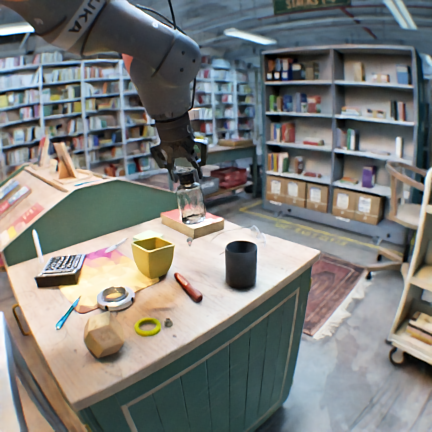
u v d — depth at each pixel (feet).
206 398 2.265
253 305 2.297
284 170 11.903
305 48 9.418
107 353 1.674
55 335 1.822
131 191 3.726
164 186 17.188
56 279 2.405
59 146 3.706
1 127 13.280
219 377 2.319
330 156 11.041
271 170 12.158
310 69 9.740
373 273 7.403
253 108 26.419
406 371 4.042
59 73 14.316
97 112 17.447
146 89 1.787
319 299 6.581
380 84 7.956
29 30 10.250
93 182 3.388
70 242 3.259
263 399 3.129
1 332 1.659
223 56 25.100
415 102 7.271
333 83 9.130
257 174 15.053
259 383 2.908
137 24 1.371
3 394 1.148
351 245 9.167
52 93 14.929
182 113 1.971
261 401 3.106
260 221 11.551
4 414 1.017
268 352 2.841
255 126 26.964
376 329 5.315
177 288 2.469
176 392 1.971
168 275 2.673
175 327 1.991
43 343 1.723
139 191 3.810
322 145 10.619
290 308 2.934
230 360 2.370
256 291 2.389
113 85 16.984
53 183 3.916
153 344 1.820
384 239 9.207
